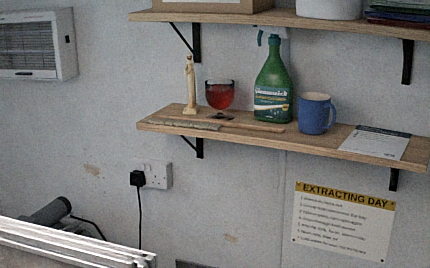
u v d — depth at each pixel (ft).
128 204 6.307
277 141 4.323
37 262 2.878
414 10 3.414
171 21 4.202
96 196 6.475
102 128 5.934
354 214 5.062
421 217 4.769
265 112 4.672
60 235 2.650
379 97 4.420
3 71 5.768
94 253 2.493
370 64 4.314
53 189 6.754
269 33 4.578
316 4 3.696
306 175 5.111
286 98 4.541
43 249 2.662
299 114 4.405
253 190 5.461
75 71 5.620
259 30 4.392
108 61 5.466
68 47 5.417
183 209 5.980
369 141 4.257
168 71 5.220
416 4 3.739
